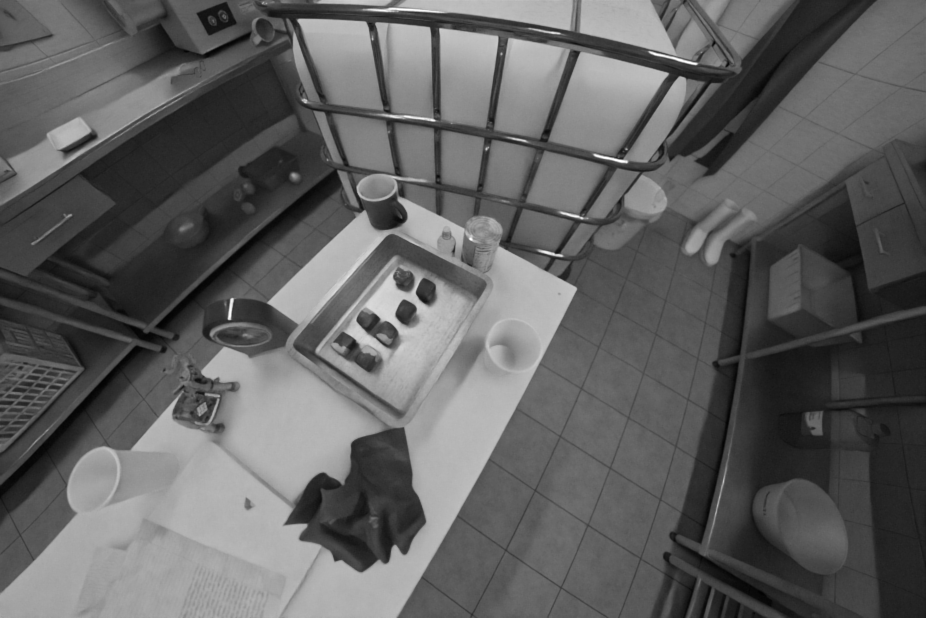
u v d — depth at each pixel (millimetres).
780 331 1288
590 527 1096
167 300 1277
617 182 715
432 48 526
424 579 1013
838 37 853
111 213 1207
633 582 1008
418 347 480
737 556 883
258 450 404
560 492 1152
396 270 509
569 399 1322
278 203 1560
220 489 366
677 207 1843
